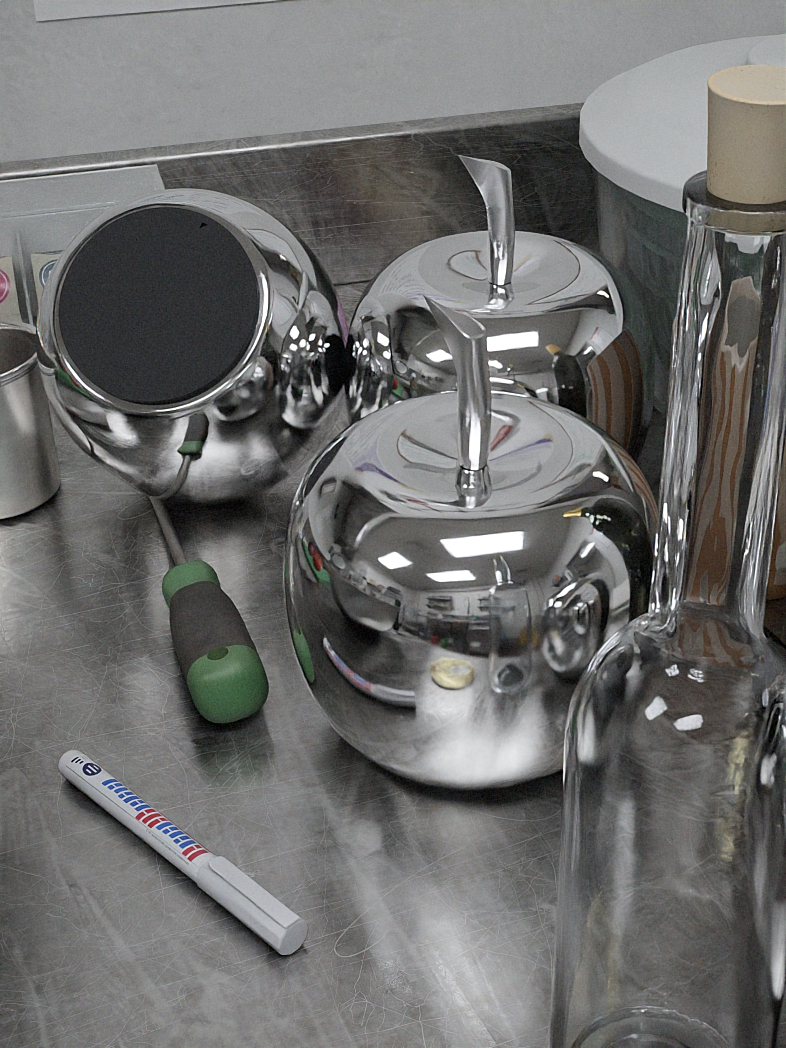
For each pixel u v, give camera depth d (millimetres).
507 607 549
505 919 569
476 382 573
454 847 600
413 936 563
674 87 825
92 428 726
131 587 750
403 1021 532
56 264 742
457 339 568
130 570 762
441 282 722
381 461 586
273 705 674
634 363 718
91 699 680
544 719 574
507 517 555
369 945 560
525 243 759
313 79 985
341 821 613
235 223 723
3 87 940
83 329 717
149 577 757
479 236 766
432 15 983
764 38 903
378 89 999
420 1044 523
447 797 624
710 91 323
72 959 557
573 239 1062
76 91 952
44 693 684
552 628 555
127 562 768
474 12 988
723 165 327
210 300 712
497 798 623
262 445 735
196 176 973
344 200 1006
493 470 591
